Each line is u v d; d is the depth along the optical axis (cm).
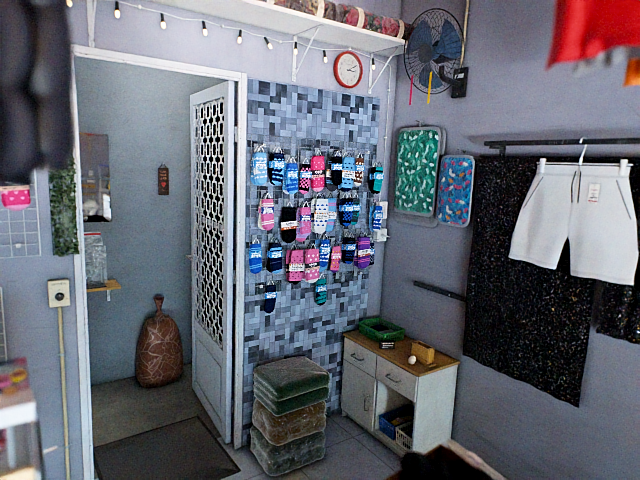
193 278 319.7
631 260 182.0
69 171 196.1
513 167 225.6
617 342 197.3
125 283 340.7
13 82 64.9
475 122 248.4
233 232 264.0
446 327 274.1
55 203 195.9
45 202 195.8
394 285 309.2
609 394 201.4
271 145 249.2
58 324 206.6
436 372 257.5
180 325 370.8
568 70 206.9
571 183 198.5
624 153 190.5
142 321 352.6
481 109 244.9
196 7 211.0
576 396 209.0
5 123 63.6
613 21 83.0
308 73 258.3
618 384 198.1
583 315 203.6
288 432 247.4
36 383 205.6
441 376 260.8
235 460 261.5
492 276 239.7
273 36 242.5
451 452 144.0
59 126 73.7
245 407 271.0
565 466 219.9
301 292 280.4
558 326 213.9
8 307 194.7
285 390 241.0
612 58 97.1
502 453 248.0
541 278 218.6
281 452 247.3
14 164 65.7
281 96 250.4
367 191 297.3
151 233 345.3
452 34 224.9
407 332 301.8
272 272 254.7
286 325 278.1
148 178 337.5
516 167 224.2
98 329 335.3
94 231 322.7
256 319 265.1
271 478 248.1
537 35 217.6
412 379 251.3
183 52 217.8
